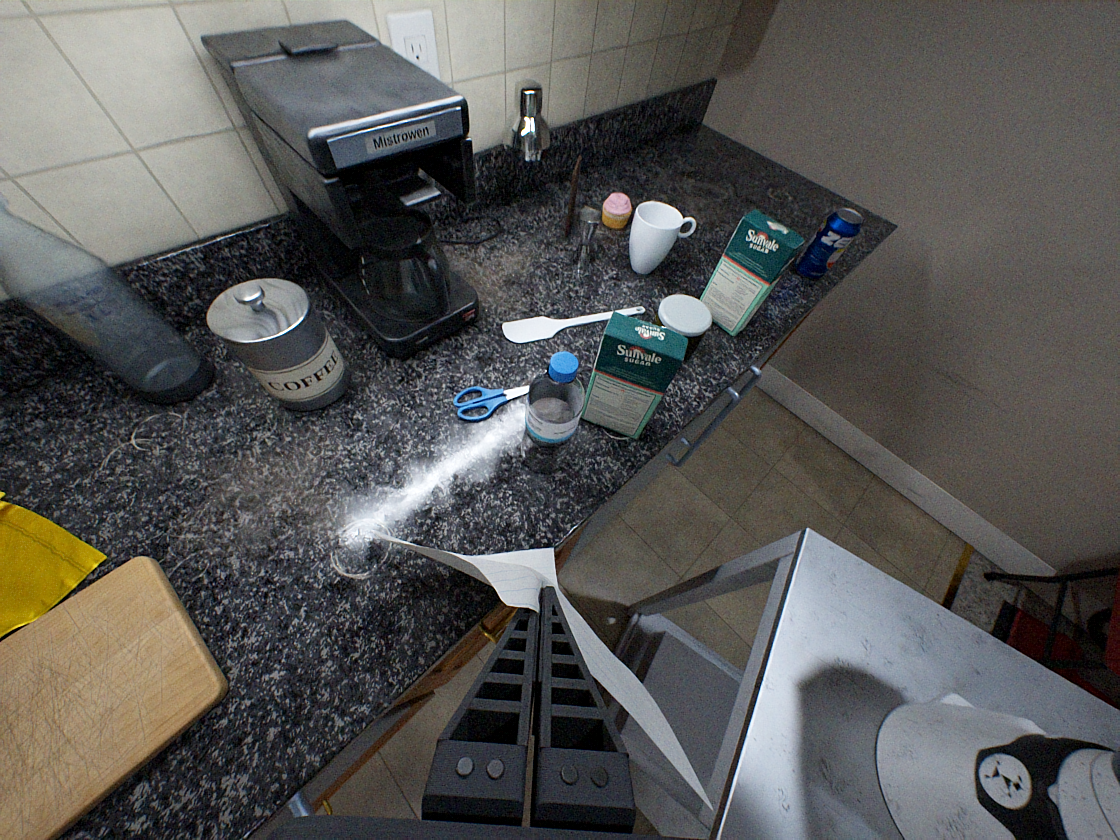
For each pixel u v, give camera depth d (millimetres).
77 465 457
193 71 428
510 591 155
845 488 1622
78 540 415
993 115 950
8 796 307
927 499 1573
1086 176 904
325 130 333
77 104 391
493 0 580
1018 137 942
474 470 507
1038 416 1198
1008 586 1478
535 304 678
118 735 332
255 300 410
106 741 329
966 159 1019
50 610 372
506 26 616
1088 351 1051
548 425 394
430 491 486
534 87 604
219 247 541
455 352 604
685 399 605
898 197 1153
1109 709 441
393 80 392
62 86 378
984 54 912
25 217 416
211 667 364
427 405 550
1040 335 1099
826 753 391
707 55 982
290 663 382
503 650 134
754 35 1073
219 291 576
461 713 110
